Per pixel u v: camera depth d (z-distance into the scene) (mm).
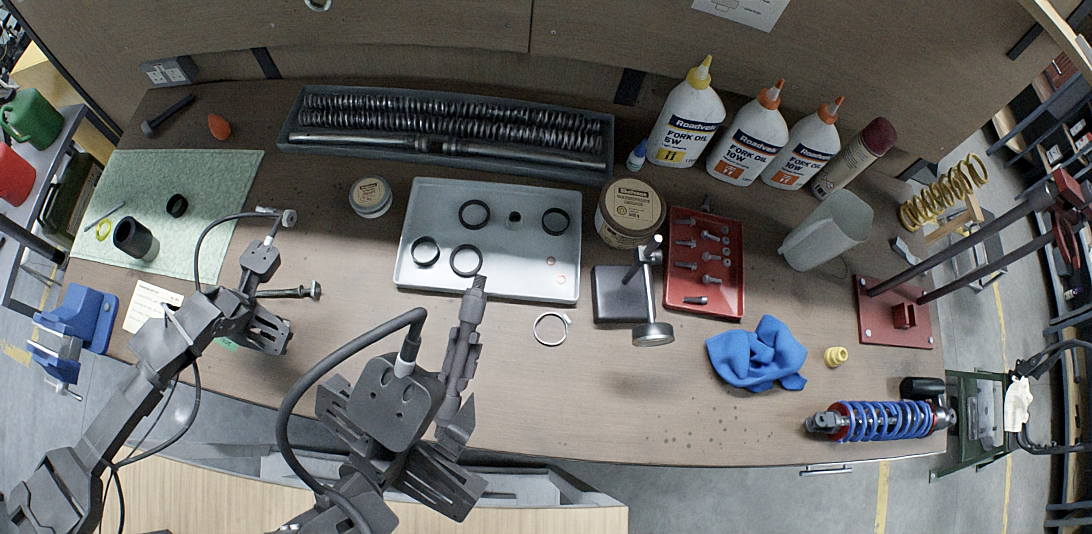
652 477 1472
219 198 761
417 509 595
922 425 611
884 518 1400
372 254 742
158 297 690
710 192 818
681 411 679
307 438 1453
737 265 765
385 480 285
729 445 662
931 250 1876
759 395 692
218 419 1442
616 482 1463
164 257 714
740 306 730
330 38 740
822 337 731
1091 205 274
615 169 822
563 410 674
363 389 249
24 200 795
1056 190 297
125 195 756
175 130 821
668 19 635
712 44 664
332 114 835
